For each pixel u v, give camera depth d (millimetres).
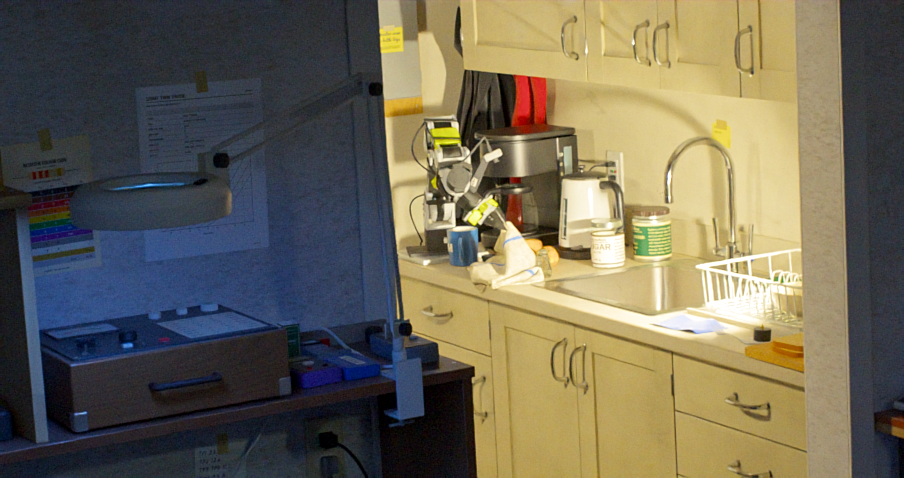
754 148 5438
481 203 5507
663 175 5799
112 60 3385
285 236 3568
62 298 3390
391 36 6347
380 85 3253
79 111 3369
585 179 5725
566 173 5965
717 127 5559
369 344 3596
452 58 6562
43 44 3328
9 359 3138
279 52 3524
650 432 4986
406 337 3501
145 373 3150
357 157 3607
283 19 3521
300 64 3545
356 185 3619
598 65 5419
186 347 3176
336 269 3622
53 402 3183
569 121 6169
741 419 4658
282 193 3556
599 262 5594
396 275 3348
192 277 3495
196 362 3186
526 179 6075
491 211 5521
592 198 5727
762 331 4610
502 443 5576
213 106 3477
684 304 5528
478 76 6364
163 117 3437
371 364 3364
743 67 4906
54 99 3346
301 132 3561
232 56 3484
